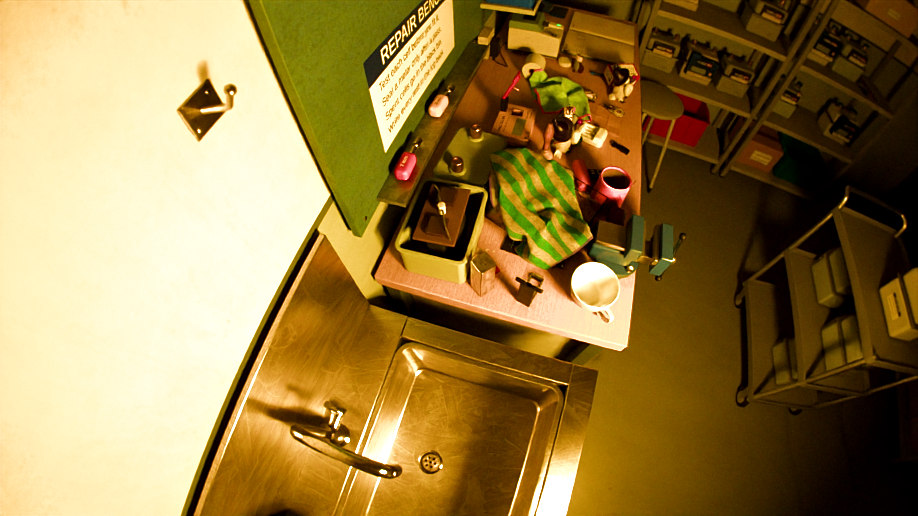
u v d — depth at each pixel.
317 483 0.648
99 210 0.223
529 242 0.788
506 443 0.890
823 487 1.194
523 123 1.035
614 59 1.263
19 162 0.144
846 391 0.980
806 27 1.134
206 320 0.384
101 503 0.234
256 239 0.447
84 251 0.215
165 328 0.322
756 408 1.440
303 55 0.376
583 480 1.359
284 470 0.586
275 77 0.389
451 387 0.963
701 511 1.244
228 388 0.443
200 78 0.286
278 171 0.454
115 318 0.257
